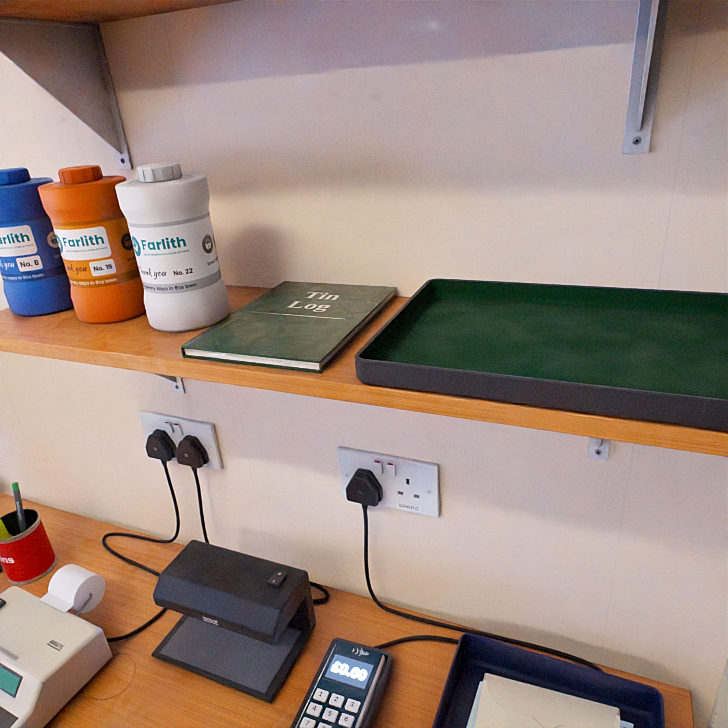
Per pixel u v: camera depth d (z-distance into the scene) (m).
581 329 0.531
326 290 0.667
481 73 0.537
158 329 0.617
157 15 0.639
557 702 0.706
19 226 0.656
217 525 0.996
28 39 0.605
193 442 0.897
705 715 0.752
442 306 0.613
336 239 0.670
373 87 0.580
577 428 0.412
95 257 0.623
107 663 0.817
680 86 0.482
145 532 1.096
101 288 0.638
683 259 0.536
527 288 0.600
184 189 0.559
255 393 0.826
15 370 1.038
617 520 0.681
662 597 0.702
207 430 0.887
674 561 0.674
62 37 0.640
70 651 0.758
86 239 0.614
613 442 0.641
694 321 0.528
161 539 1.043
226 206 0.711
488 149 0.562
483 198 0.584
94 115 0.690
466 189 0.587
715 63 0.466
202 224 0.588
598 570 0.722
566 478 0.684
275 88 0.621
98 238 0.617
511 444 0.694
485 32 0.521
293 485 0.877
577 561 0.729
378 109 0.588
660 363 0.458
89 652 0.780
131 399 0.943
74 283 0.642
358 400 0.479
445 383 0.438
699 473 0.617
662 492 0.643
